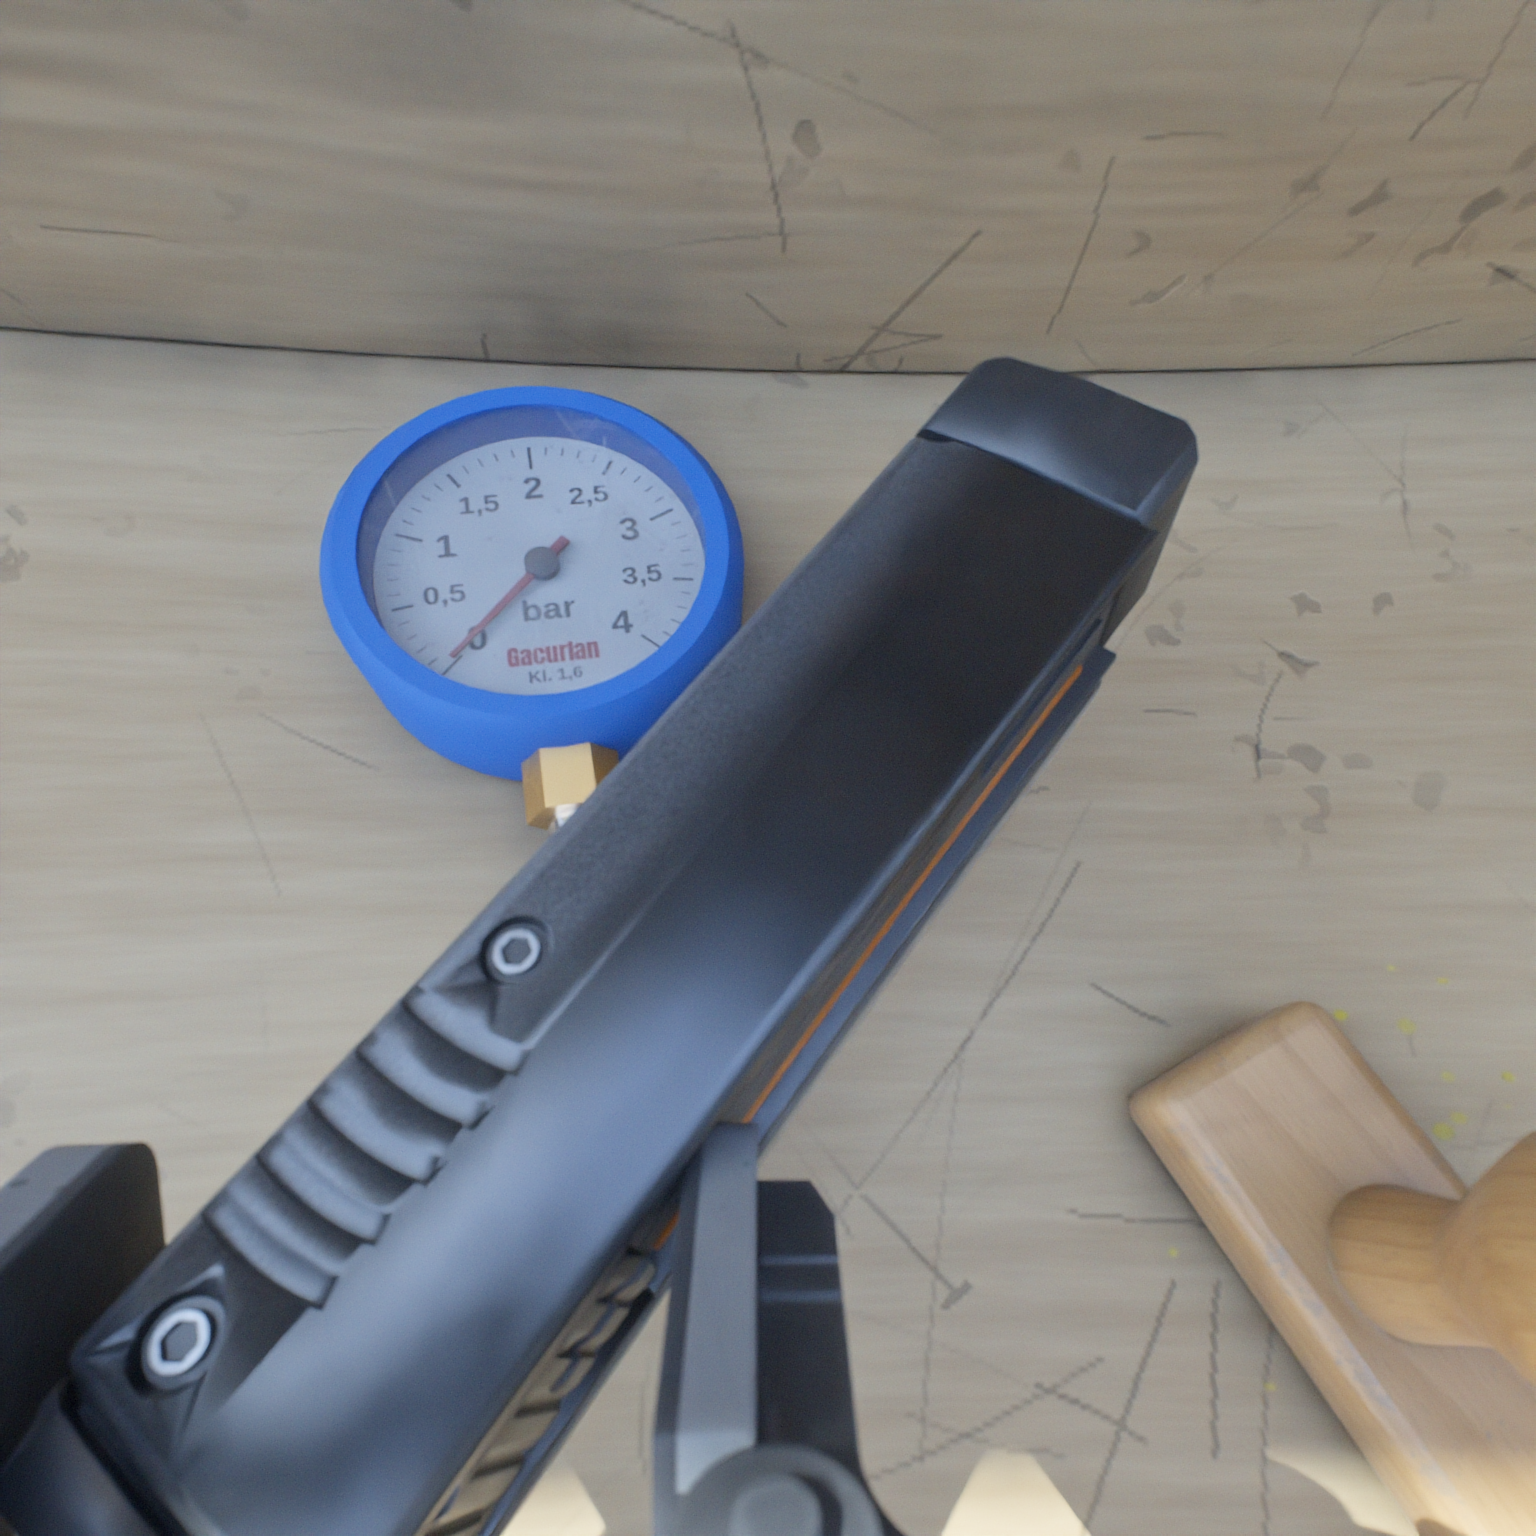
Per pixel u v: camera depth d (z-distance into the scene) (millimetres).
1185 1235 162
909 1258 158
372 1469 86
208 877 172
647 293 196
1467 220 192
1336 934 180
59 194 179
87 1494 87
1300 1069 155
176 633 187
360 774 180
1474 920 183
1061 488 128
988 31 157
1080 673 143
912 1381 153
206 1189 157
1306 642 200
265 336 205
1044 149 174
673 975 102
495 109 165
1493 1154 169
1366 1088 154
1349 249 195
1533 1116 172
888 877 105
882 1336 155
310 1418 87
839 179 176
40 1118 159
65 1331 96
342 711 184
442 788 180
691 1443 72
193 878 172
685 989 101
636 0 152
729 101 165
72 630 186
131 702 182
